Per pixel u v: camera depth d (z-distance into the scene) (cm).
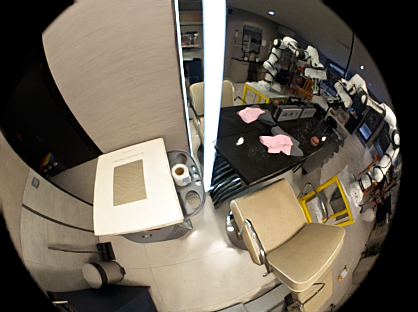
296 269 28.6
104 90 26.5
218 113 46.9
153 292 70.4
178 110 43.7
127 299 40.2
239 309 49.3
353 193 39.8
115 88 27.9
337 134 67.7
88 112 28.9
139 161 43.3
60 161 133.6
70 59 11.7
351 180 47.7
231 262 91.2
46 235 28.9
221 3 12.0
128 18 11.7
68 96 20.1
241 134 61.3
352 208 35.3
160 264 90.9
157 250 99.5
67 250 40.6
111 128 38.5
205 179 96.3
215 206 118.6
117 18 10.2
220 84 36.2
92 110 29.3
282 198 73.9
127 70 25.1
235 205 75.8
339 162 147.3
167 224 33.1
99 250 82.9
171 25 18.0
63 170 153.7
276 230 62.6
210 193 126.7
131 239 42.8
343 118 281.1
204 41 22.6
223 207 125.0
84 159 159.6
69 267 34.2
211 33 20.7
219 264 91.0
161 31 18.9
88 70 18.5
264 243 59.1
